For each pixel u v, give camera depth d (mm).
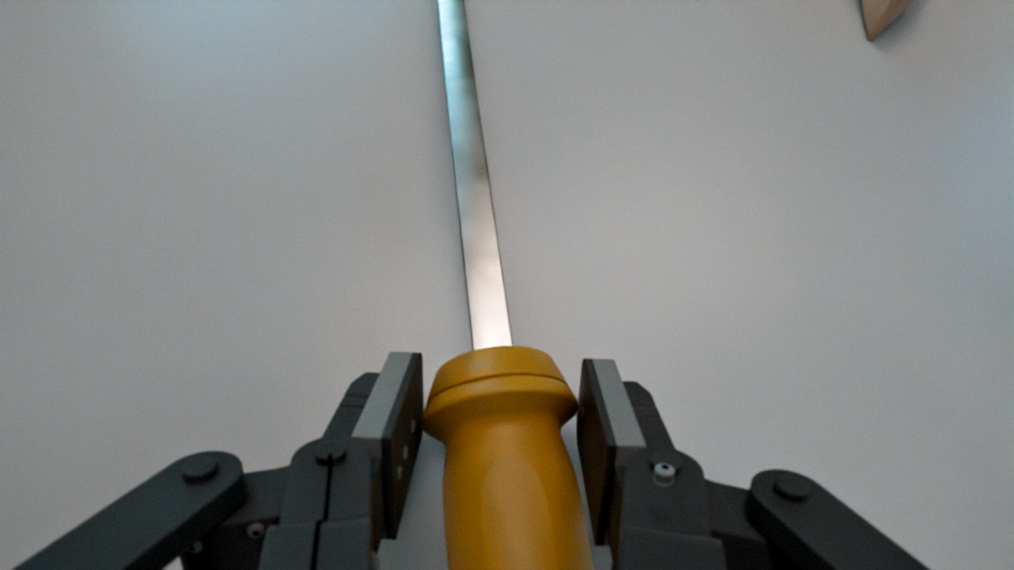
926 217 180
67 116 192
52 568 62
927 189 186
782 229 177
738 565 83
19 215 173
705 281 168
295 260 168
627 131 192
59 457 141
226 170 182
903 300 167
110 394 149
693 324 162
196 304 161
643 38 212
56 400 148
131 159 183
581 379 131
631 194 181
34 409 146
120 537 68
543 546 105
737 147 190
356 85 199
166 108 193
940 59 215
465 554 106
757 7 223
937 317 165
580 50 208
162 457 142
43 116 192
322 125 191
